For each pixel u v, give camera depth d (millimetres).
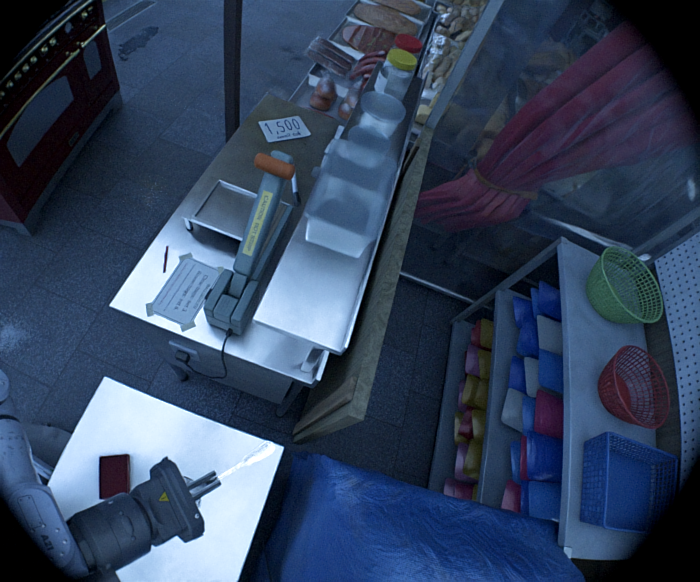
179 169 2095
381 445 1628
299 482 1067
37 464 1006
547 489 1045
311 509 807
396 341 1902
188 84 2485
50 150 1642
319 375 796
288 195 1099
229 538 739
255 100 2560
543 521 836
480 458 1450
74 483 706
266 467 830
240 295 815
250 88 2616
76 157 1961
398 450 1635
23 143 1429
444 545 638
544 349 1319
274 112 1270
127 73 2406
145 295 844
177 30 2805
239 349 840
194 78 2533
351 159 834
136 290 844
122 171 1992
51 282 1596
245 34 2985
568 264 1228
